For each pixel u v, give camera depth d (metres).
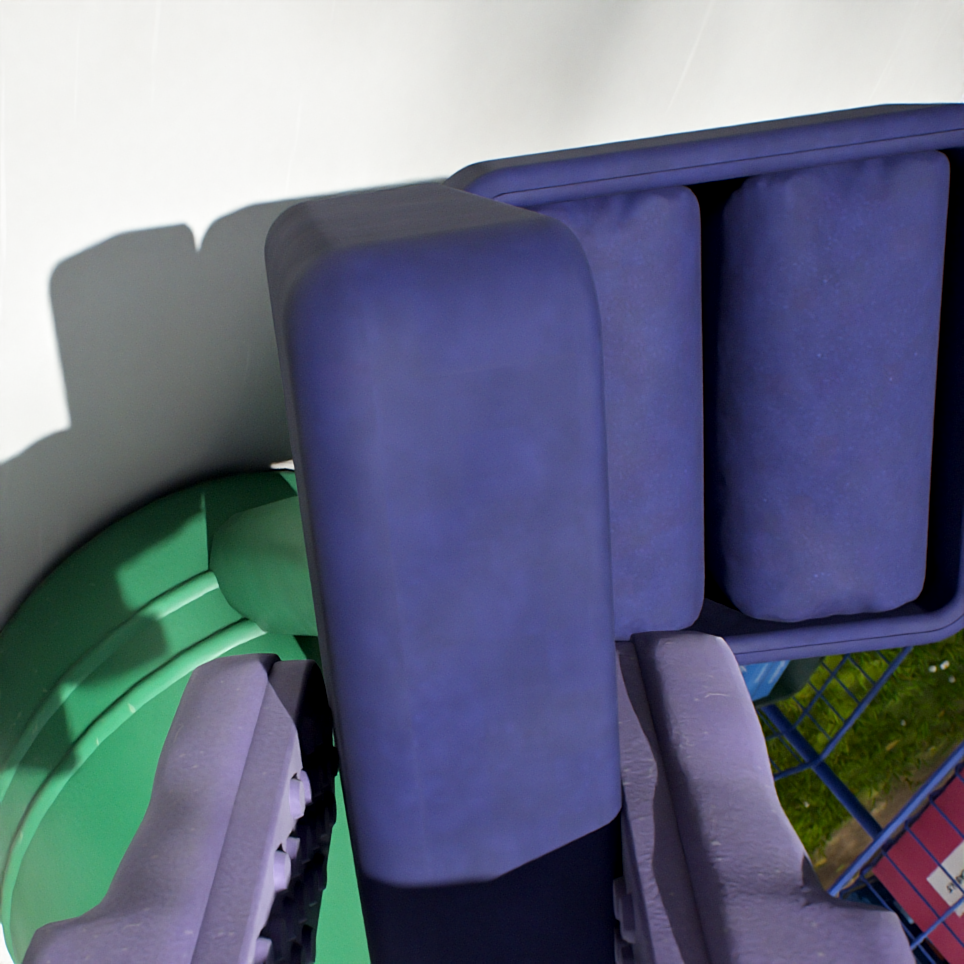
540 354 0.069
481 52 0.228
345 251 0.071
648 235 0.120
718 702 0.090
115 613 0.257
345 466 0.071
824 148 0.117
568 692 0.077
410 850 0.081
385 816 0.080
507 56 0.232
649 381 0.126
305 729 0.097
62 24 0.191
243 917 0.076
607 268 0.121
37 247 0.217
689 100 0.260
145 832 0.086
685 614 0.137
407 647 0.075
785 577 0.135
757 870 0.073
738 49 0.256
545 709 0.077
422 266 0.069
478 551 0.073
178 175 0.219
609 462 0.128
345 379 0.069
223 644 0.244
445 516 0.072
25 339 0.229
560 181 0.118
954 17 0.278
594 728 0.078
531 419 0.070
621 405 0.126
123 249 0.225
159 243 0.227
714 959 0.067
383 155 0.235
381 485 0.071
